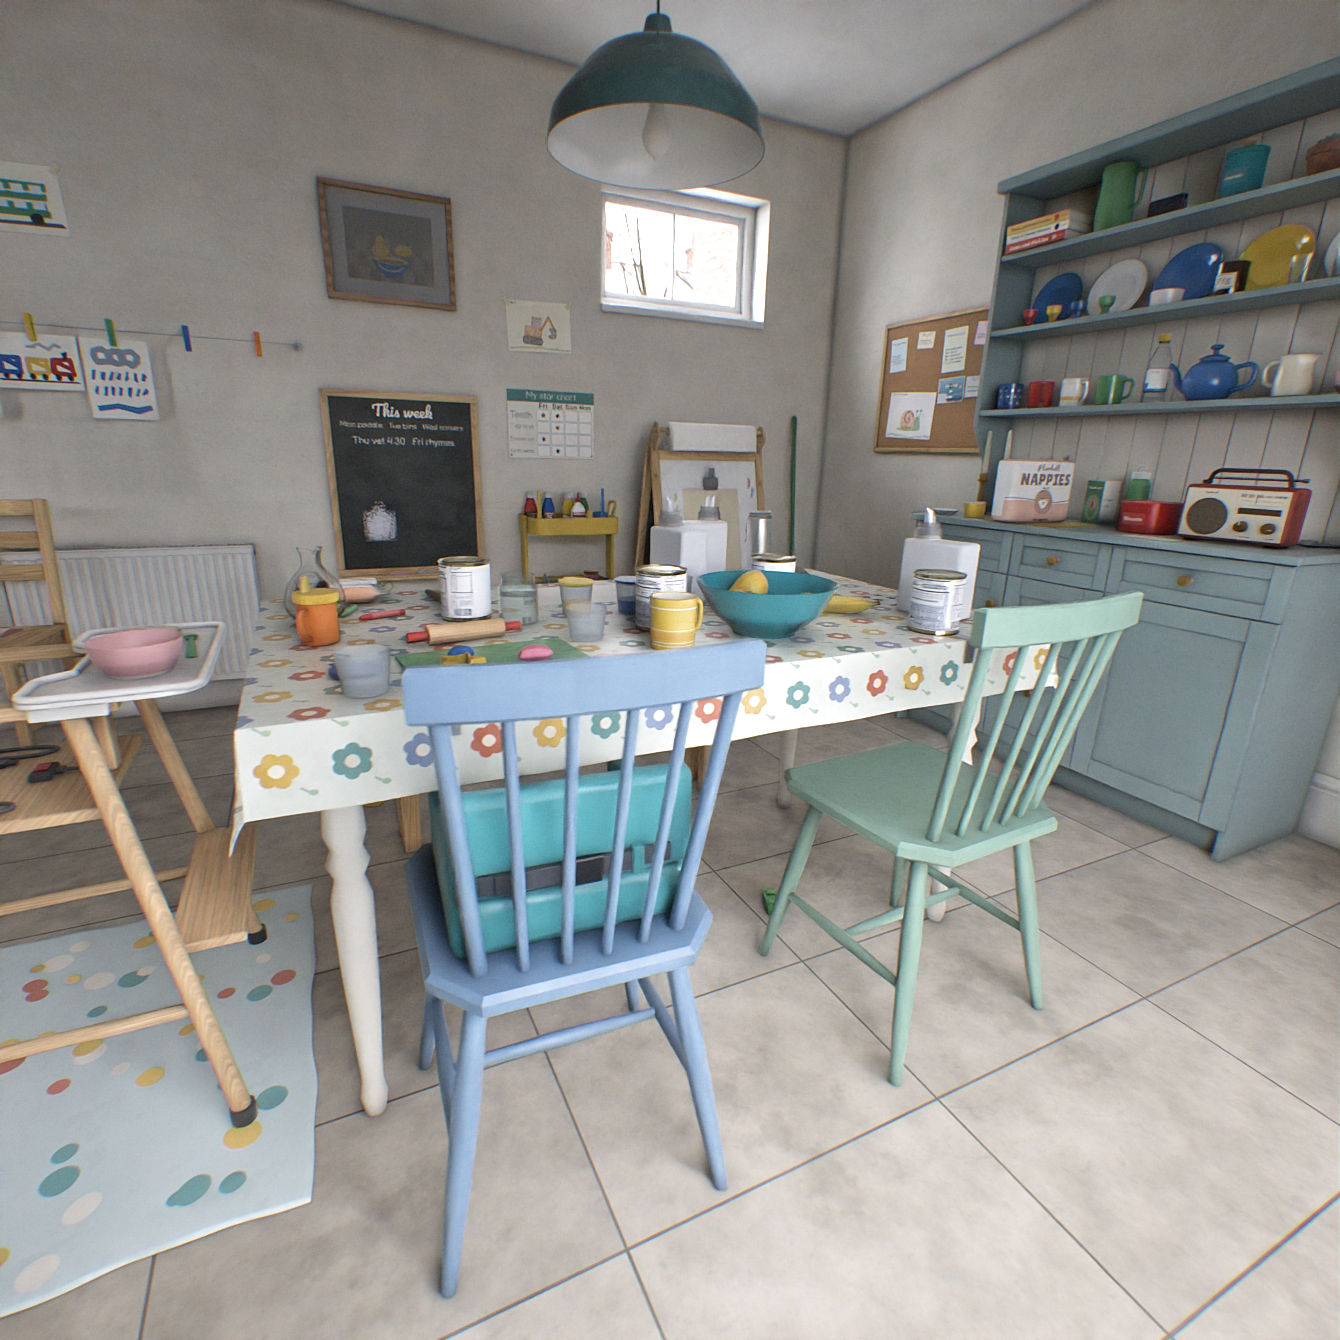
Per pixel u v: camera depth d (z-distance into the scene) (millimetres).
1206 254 2298
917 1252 1040
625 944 976
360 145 2823
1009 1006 1514
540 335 3301
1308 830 2236
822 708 1298
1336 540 2091
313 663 1167
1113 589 2246
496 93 2975
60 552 2662
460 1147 945
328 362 2969
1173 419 2443
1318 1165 1185
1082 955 1676
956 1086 1318
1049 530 2402
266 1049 1357
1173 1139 1225
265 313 2833
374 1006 1172
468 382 3222
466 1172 952
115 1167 1131
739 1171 1151
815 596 1315
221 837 1472
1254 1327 960
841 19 2700
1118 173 2369
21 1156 1145
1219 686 2015
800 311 3844
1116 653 2266
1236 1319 969
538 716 737
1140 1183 1148
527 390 3338
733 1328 945
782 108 3404
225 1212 1068
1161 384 2358
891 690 1367
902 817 1340
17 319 2529
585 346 3403
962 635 1453
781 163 3582
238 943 1643
